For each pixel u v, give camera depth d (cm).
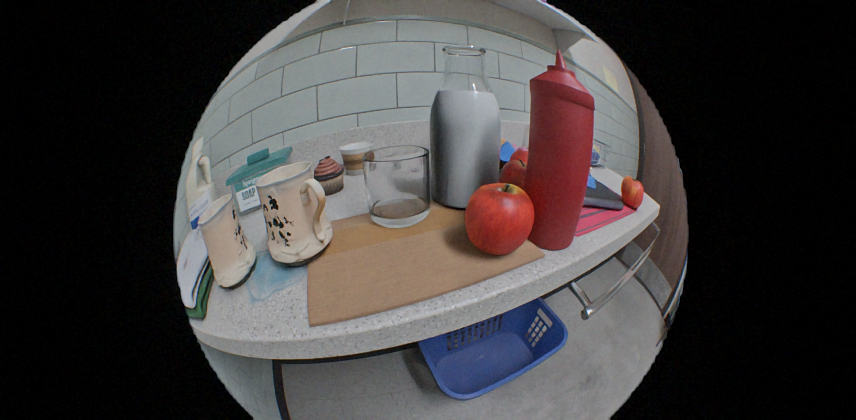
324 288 19.8
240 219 33.6
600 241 25.6
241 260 18.8
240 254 18.7
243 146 41.2
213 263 15.5
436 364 98.3
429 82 51.9
